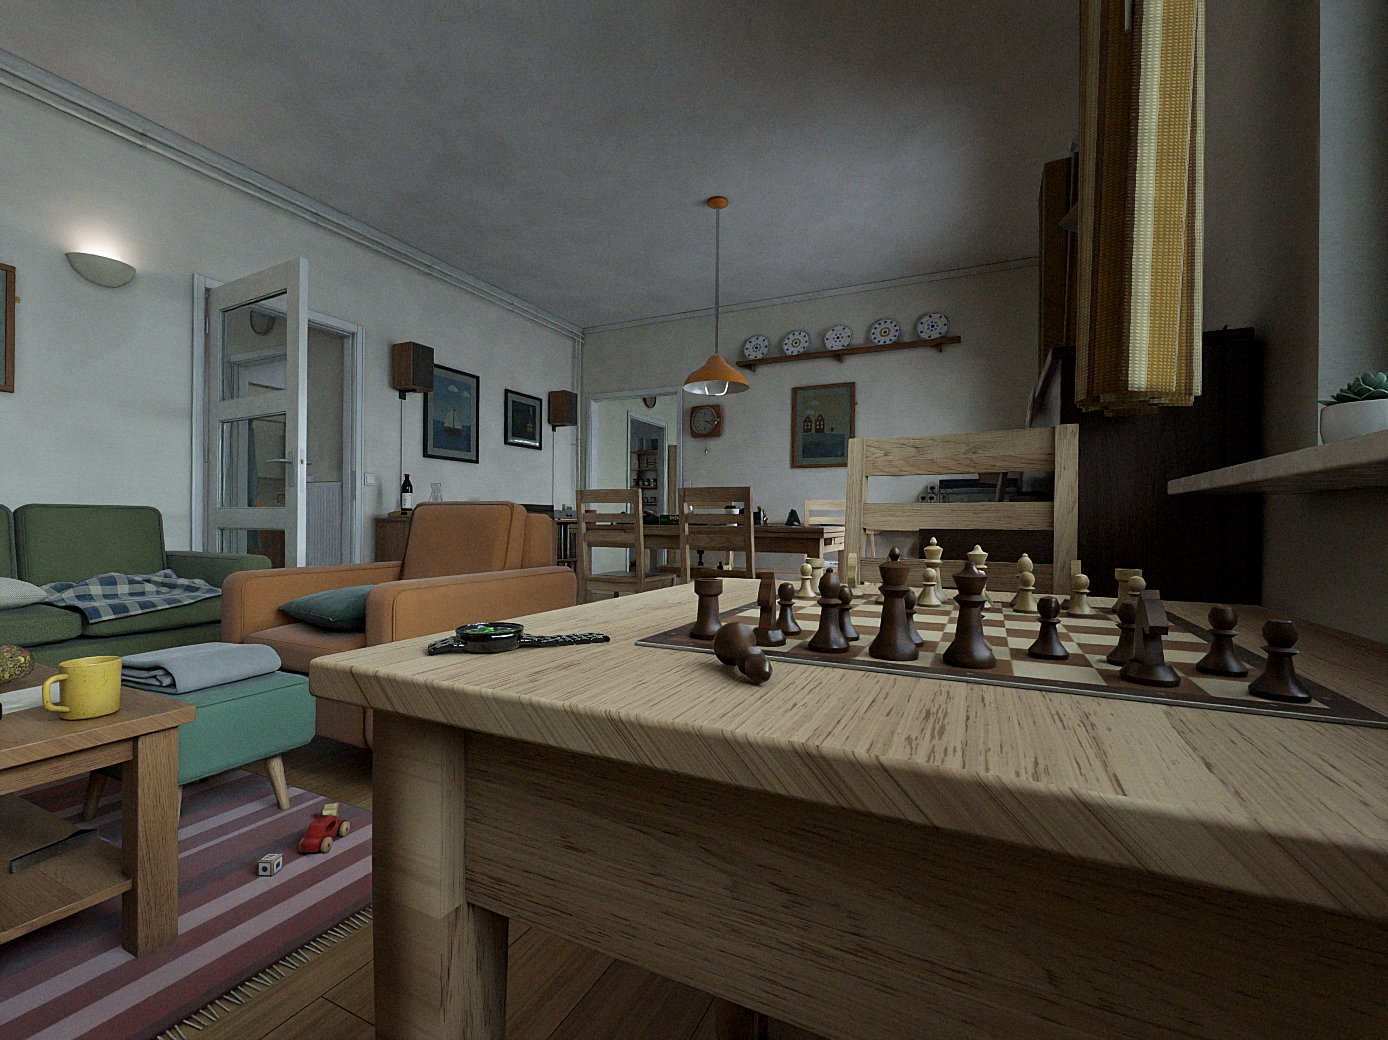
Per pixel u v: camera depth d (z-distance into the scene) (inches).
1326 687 11.19
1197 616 19.86
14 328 106.42
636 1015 37.69
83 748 38.52
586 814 11.52
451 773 12.57
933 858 8.84
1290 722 9.17
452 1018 12.69
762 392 221.71
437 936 12.37
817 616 18.60
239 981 39.77
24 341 108.16
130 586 97.86
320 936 44.36
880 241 173.33
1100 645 14.48
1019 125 122.13
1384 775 7.23
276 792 63.06
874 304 204.45
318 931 44.71
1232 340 44.33
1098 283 39.65
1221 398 44.83
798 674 11.87
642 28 98.93
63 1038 35.20
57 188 111.78
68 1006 37.51
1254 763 7.58
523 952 43.12
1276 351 42.07
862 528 49.19
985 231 166.73
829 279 200.84
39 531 101.81
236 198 138.64
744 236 171.10
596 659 13.00
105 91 114.28
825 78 109.75
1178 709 9.79
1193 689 10.64
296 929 44.90
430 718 11.13
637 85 111.97
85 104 113.77
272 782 62.98
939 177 140.89
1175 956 7.60
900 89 112.34
